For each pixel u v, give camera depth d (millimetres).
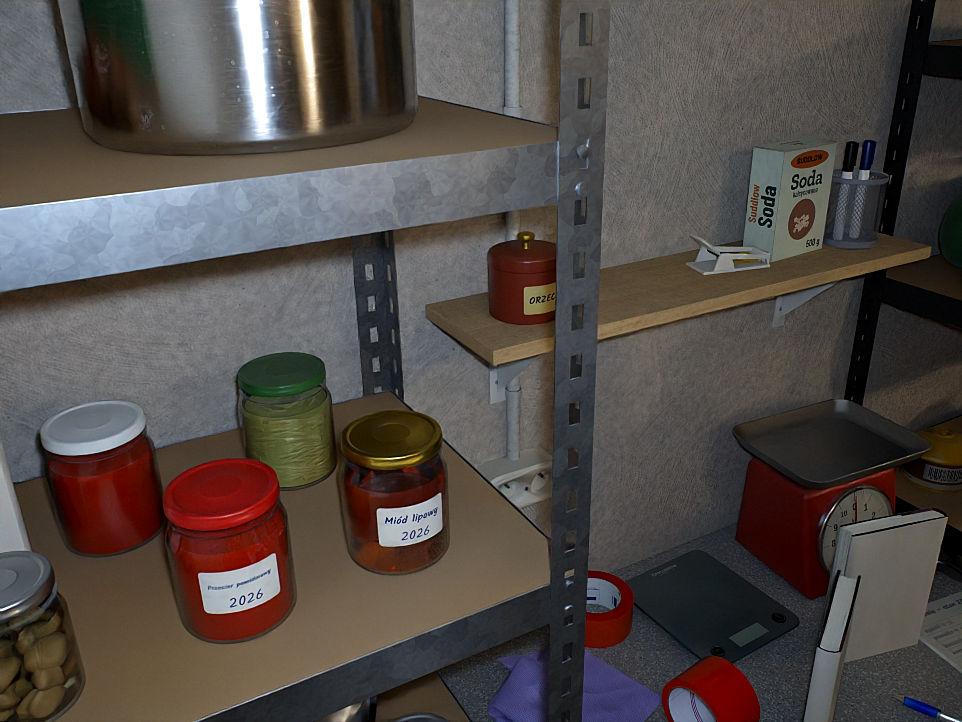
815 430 1374
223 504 600
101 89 524
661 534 1407
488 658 1200
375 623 646
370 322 974
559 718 747
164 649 625
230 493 612
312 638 632
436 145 541
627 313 990
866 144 1185
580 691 748
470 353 1093
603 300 1032
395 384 1002
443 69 943
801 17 1169
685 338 1275
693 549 1419
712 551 1413
